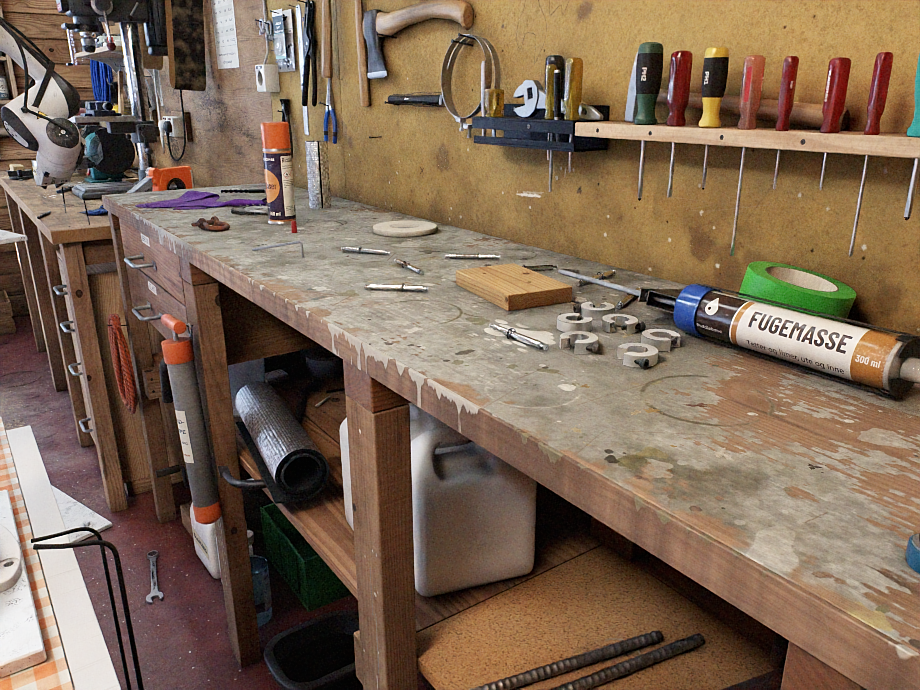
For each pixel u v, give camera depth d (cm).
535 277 98.2
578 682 90.6
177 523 220.2
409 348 77.6
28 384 325.4
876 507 47.8
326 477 129.1
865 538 44.5
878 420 60.4
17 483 87.2
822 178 78.9
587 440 57.1
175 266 147.0
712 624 102.6
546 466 56.5
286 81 201.6
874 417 60.9
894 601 39.0
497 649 98.2
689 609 105.6
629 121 103.2
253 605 162.2
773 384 67.8
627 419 60.7
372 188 172.9
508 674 93.9
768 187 90.0
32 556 73.5
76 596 68.1
